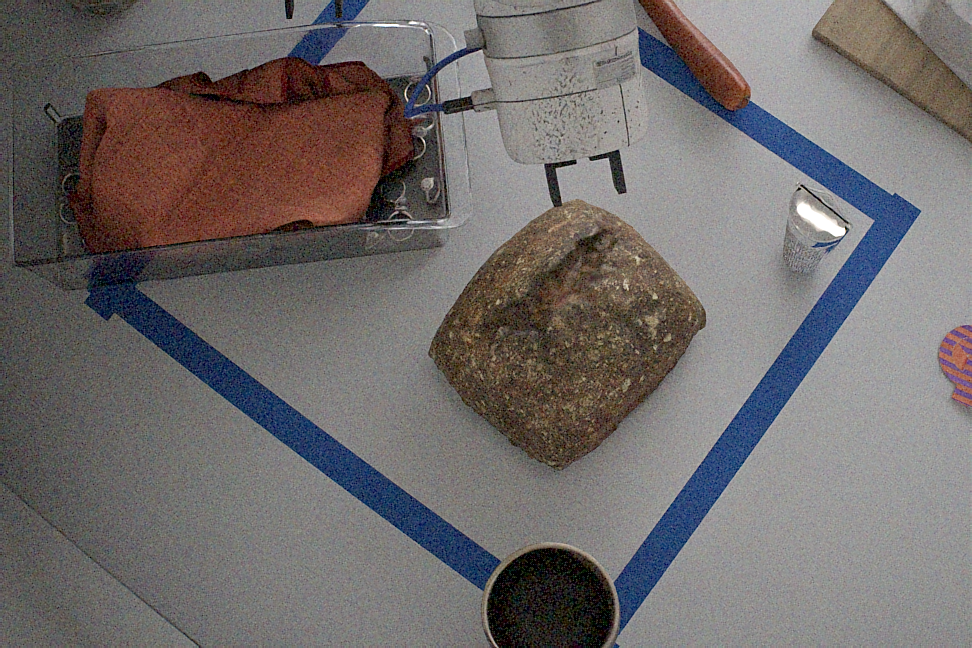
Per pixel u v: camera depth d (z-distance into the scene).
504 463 1.144
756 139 1.221
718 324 1.178
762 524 1.137
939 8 1.182
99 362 1.154
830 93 1.234
